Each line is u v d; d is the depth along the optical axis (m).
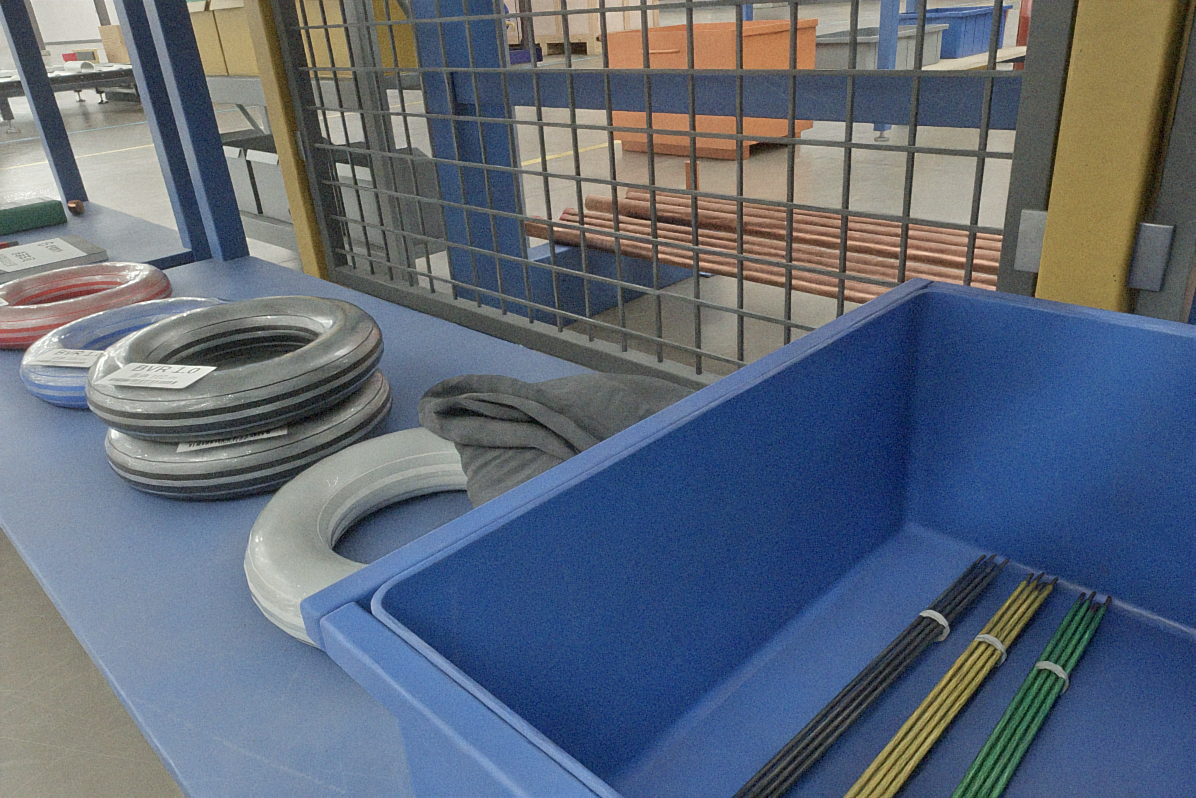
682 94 0.847
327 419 0.616
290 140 1.223
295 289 1.058
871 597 0.455
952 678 0.387
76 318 0.911
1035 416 0.432
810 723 0.366
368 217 1.400
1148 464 0.401
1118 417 0.403
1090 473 0.422
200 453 0.582
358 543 0.543
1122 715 0.373
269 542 0.472
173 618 0.488
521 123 0.889
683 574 0.358
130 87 6.087
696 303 0.803
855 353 0.412
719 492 0.361
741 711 0.390
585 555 0.310
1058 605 0.439
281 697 0.425
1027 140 0.543
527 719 0.311
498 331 1.037
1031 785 0.345
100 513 0.600
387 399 0.672
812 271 0.700
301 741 0.398
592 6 6.994
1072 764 0.352
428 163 1.370
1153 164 0.500
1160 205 0.504
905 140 2.596
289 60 1.167
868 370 0.426
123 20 1.157
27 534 0.582
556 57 7.234
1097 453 0.416
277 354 0.734
